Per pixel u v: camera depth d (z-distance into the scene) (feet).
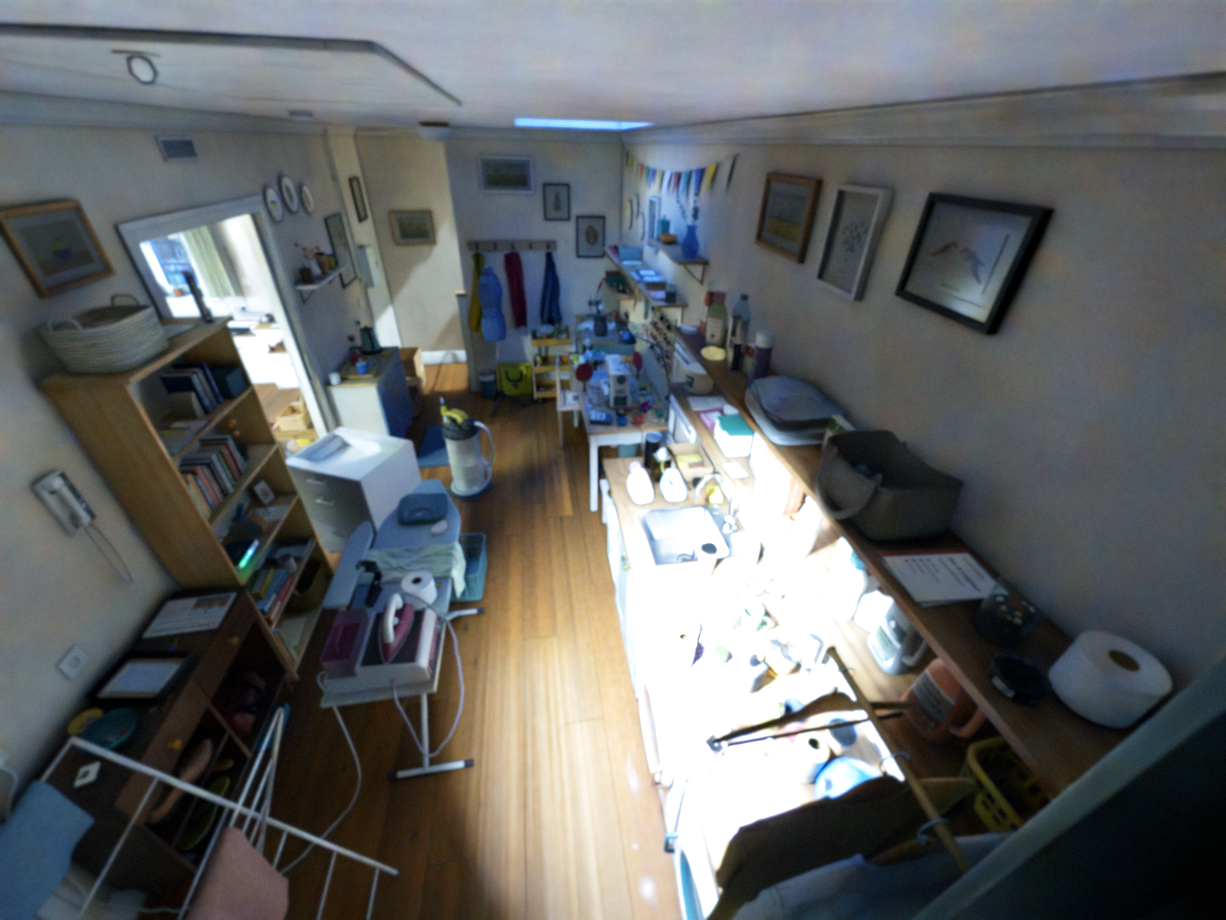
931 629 3.144
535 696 8.558
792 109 4.858
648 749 7.033
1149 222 2.570
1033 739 2.561
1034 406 3.250
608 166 15.492
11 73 3.483
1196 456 2.455
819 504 4.271
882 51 1.964
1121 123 2.579
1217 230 2.315
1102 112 2.636
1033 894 1.709
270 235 10.488
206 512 6.833
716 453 6.871
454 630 9.669
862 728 5.275
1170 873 2.037
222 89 3.912
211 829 6.298
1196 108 2.266
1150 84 2.326
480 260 15.961
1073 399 3.008
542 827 6.914
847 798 2.464
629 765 7.641
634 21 1.620
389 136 16.508
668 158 10.811
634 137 13.369
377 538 7.597
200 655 6.167
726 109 5.124
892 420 4.574
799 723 5.306
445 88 3.868
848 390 5.188
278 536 9.651
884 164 4.424
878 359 4.699
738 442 6.694
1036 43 1.729
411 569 7.052
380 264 18.391
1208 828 1.612
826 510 4.066
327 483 9.687
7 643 4.860
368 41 2.053
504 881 6.393
